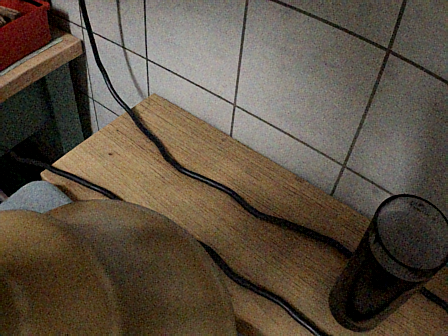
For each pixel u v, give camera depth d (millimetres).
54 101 660
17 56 555
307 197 462
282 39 392
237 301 373
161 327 83
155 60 536
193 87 521
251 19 401
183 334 91
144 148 494
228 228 427
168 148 497
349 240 427
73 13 592
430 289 389
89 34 489
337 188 465
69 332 58
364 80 361
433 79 314
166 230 113
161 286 91
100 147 489
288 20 374
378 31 322
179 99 554
